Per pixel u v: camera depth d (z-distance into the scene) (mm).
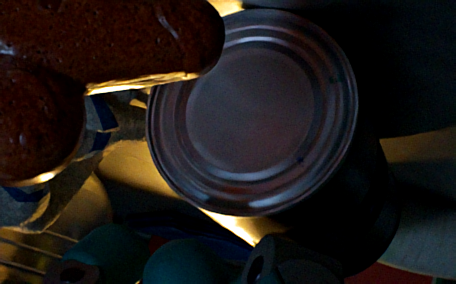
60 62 209
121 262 267
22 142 201
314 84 346
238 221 349
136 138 595
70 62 209
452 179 573
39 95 203
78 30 210
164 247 232
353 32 365
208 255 229
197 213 1112
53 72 209
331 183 339
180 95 365
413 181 609
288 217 347
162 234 1324
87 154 569
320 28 352
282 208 331
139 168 878
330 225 386
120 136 575
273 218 343
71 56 209
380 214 447
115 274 263
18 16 208
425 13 325
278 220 348
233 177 344
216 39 220
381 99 445
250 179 342
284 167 338
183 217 1164
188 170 351
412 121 468
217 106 357
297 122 343
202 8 219
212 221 1153
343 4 339
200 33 216
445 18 324
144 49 213
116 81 219
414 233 629
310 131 340
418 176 590
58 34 208
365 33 362
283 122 345
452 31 334
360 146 353
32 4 209
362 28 358
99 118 546
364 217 419
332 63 346
